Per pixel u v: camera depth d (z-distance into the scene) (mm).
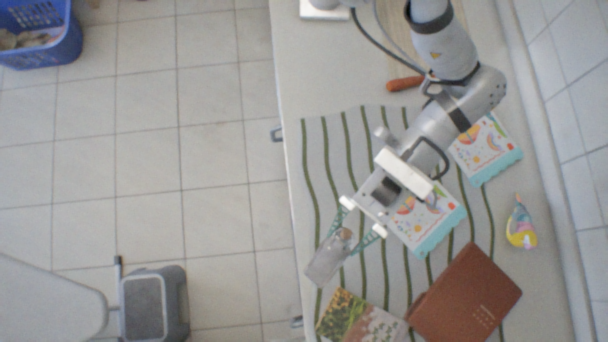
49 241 1786
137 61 2010
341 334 849
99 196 1843
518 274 911
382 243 919
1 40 1891
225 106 1966
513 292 864
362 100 1001
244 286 1770
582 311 849
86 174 1865
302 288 891
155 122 1936
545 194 958
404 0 1072
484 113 646
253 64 2023
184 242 1808
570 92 853
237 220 1837
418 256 907
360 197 663
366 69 1022
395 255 913
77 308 902
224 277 1776
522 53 987
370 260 909
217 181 1877
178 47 2034
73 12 1889
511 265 915
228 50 2038
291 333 1729
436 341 835
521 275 911
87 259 1774
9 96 1947
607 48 731
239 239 1818
